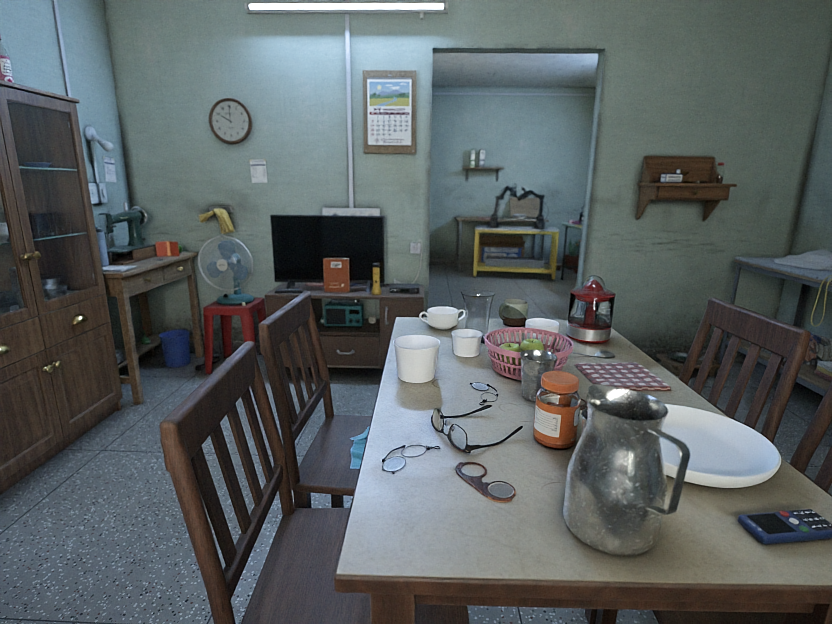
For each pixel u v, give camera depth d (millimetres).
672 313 3356
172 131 3127
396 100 3022
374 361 3084
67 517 1772
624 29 2899
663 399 1072
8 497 1879
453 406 1030
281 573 973
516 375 1170
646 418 642
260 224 3272
